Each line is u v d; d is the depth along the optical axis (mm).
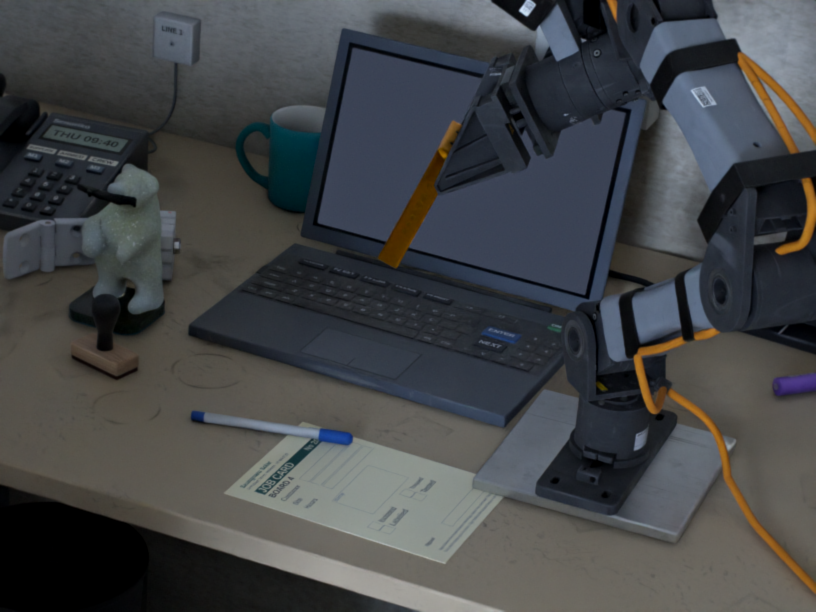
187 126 2796
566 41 2053
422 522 2077
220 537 2052
